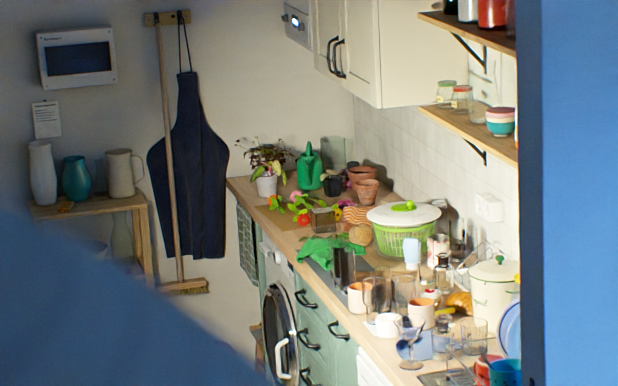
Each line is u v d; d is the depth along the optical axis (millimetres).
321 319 4858
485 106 4660
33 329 254
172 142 5994
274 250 5547
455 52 4779
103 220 6036
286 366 5386
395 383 3990
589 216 2701
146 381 261
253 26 5997
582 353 2774
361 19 4829
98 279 293
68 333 259
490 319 4228
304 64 6100
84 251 314
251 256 5903
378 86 4737
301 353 5216
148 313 292
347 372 4614
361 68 4902
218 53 5986
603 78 2635
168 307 306
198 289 6157
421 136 5360
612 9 2604
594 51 2616
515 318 3838
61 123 5883
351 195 5763
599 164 2679
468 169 4913
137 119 5964
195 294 6233
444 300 4538
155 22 5860
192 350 288
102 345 263
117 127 5950
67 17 5781
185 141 5964
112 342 267
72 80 5768
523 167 2736
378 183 5588
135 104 5946
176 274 6186
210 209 6040
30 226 309
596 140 2664
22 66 5782
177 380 269
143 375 263
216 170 6045
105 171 5984
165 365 272
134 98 5938
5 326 250
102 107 5912
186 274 6198
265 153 5994
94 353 258
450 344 3935
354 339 4445
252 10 5978
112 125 5942
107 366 257
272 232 5339
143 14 5860
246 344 6360
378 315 4298
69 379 247
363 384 4329
